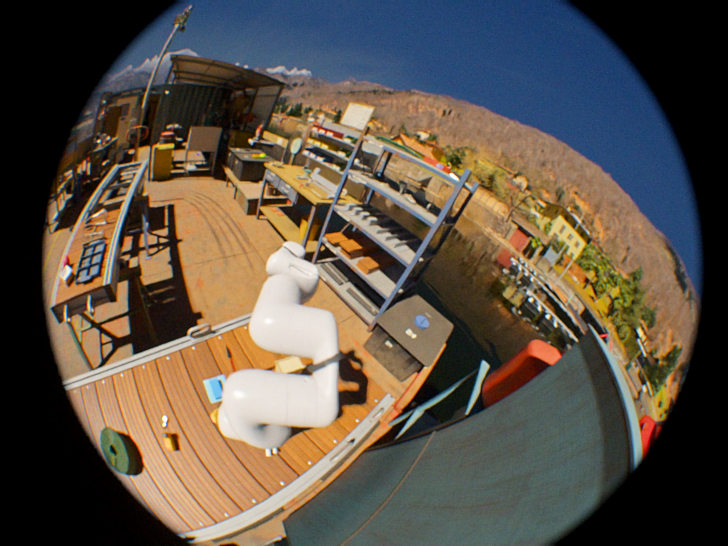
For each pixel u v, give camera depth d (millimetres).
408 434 891
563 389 236
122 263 559
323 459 525
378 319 1607
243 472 345
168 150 2062
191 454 280
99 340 402
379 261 2010
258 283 1836
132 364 344
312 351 280
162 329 943
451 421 592
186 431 339
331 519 318
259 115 3676
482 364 775
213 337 709
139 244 1236
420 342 1582
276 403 209
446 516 160
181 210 2011
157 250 1368
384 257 2124
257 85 3421
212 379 568
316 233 2444
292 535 224
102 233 421
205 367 589
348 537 189
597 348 207
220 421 249
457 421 564
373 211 2079
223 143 3957
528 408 296
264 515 227
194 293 1351
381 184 1658
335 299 2160
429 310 2008
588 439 90
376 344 1683
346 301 2059
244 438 178
